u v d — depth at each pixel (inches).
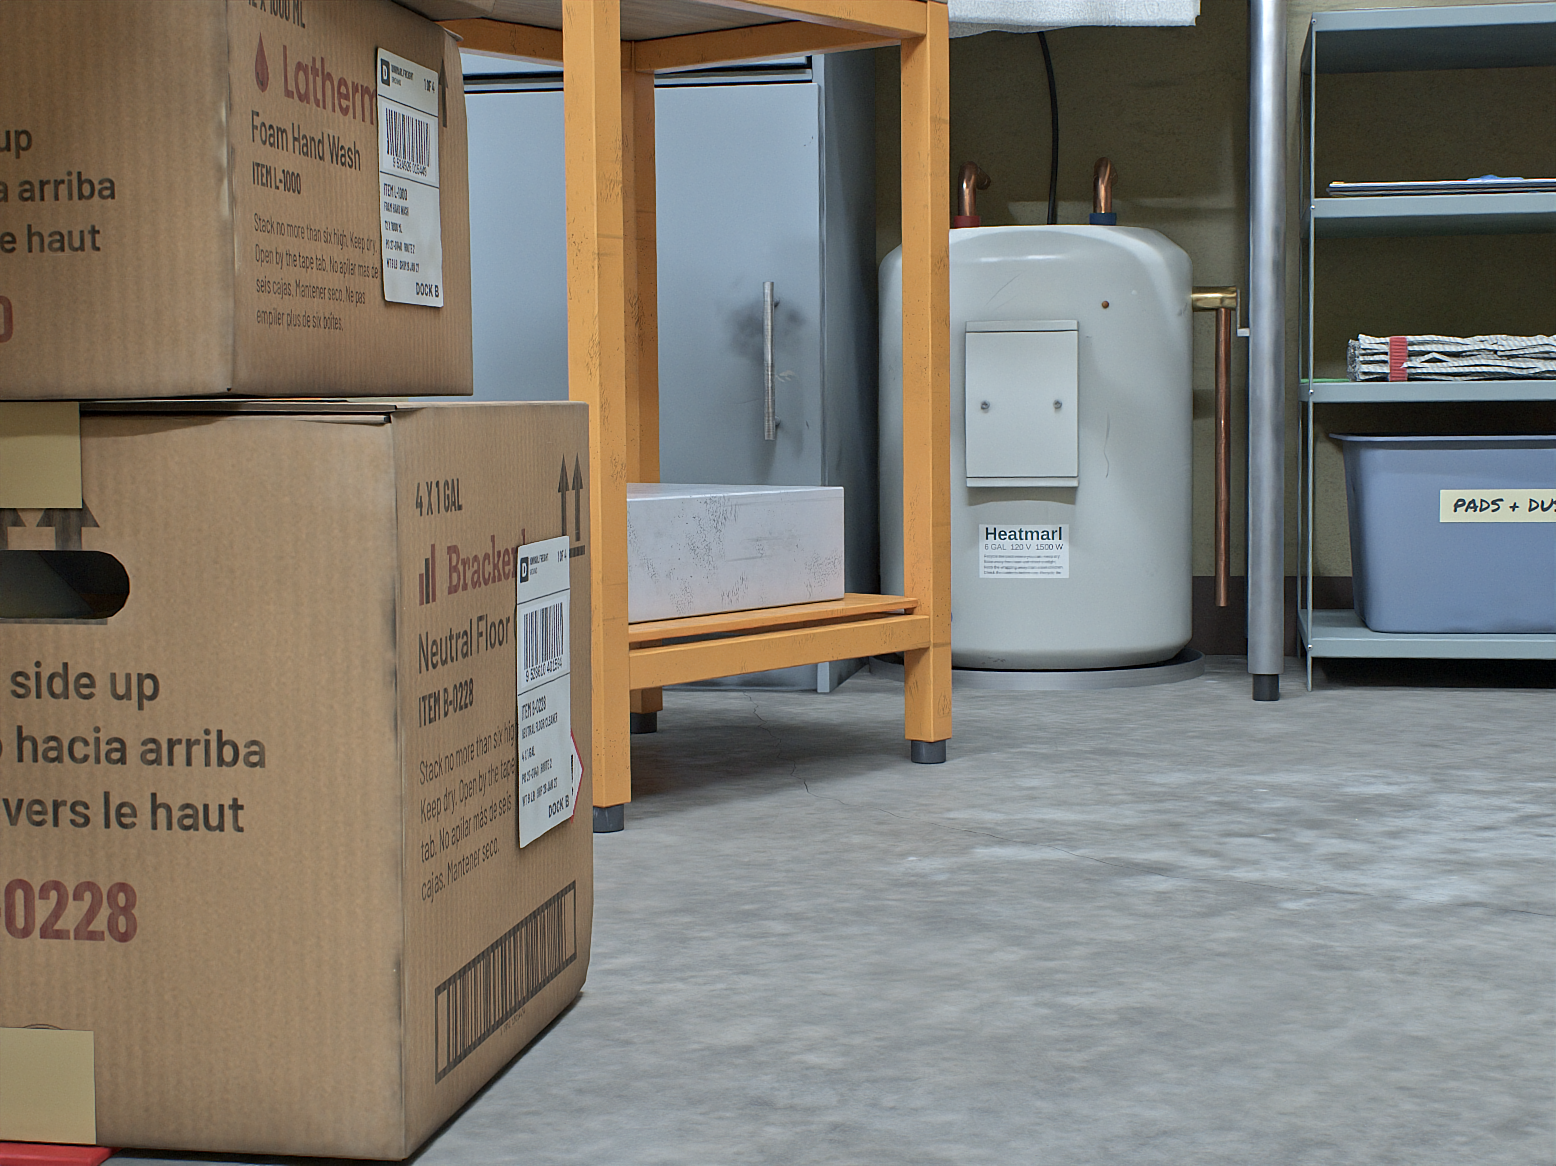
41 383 41.17
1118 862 68.58
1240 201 120.78
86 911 42.27
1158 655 111.61
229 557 41.40
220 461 41.30
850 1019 51.62
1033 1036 50.12
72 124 40.76
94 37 40.60
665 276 106.99
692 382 107.10
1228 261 121.08
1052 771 85.19
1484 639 105.65
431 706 42.69
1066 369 106.82
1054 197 122.00
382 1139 41.63
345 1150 41.77
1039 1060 48.32
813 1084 46.78
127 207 40.71
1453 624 107.75
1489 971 55.40
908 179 86.02
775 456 106.68
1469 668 115.46
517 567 47.65
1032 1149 42.65
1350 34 105.94
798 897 64.21
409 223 49.75
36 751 42.26
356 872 41.38
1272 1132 43.52
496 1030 46.81
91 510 41.78
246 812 41.63
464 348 53.78
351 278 46.31
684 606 79.75
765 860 69.37
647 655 75.02
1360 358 106.45
